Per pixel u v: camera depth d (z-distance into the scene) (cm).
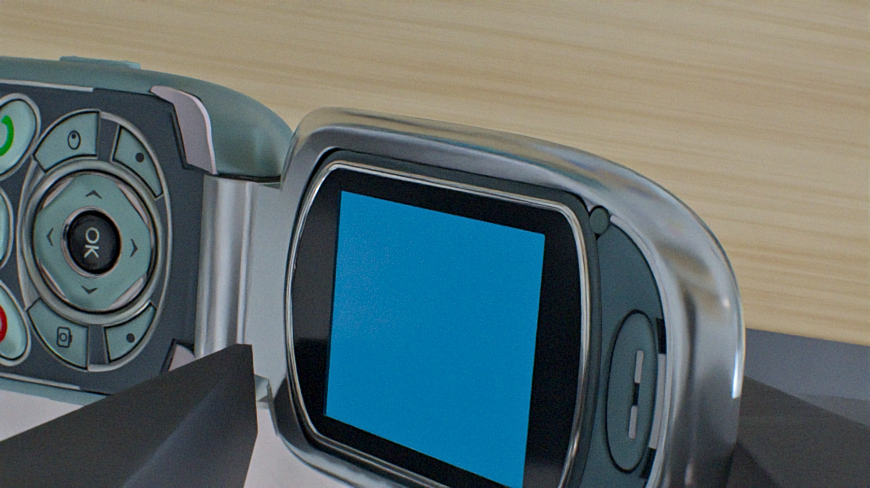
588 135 39.5
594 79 39.0
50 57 38.6
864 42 38.8
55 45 38.5
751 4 38.4
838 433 11.4
